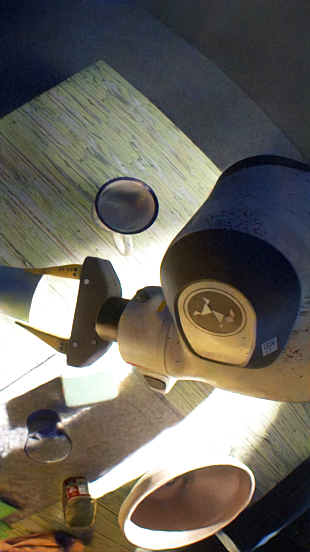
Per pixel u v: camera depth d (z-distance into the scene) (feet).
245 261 0.482
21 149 2.112
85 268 1.143
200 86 5.373
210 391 1.896
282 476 1.760
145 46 5.472
